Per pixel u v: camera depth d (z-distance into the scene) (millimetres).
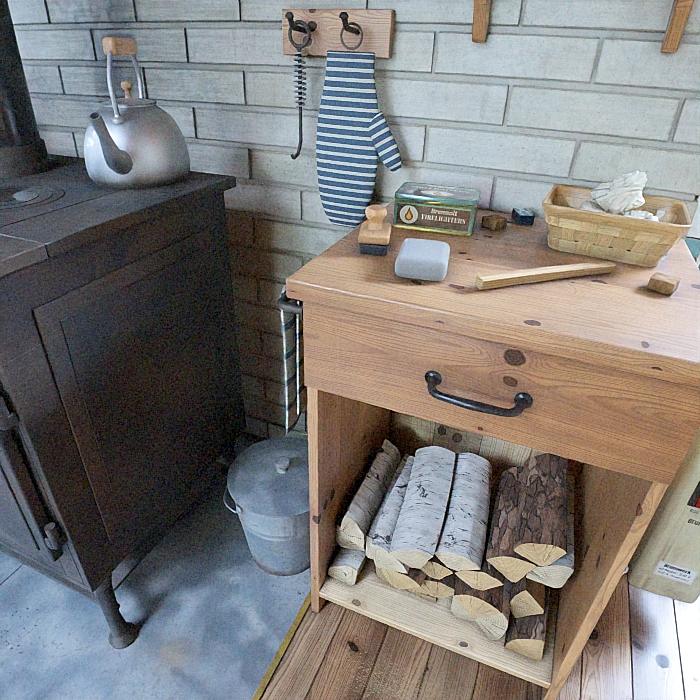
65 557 819
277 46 943
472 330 563
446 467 1010
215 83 1027
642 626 1027
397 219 813
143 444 880
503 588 920
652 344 513
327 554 995
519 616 916
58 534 759
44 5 1095
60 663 928
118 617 943
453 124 895
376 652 974
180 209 842
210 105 1062
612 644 994
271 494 999
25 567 1100
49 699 874
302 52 880
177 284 869
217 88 1031
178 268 862
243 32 955
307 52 907
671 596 989
